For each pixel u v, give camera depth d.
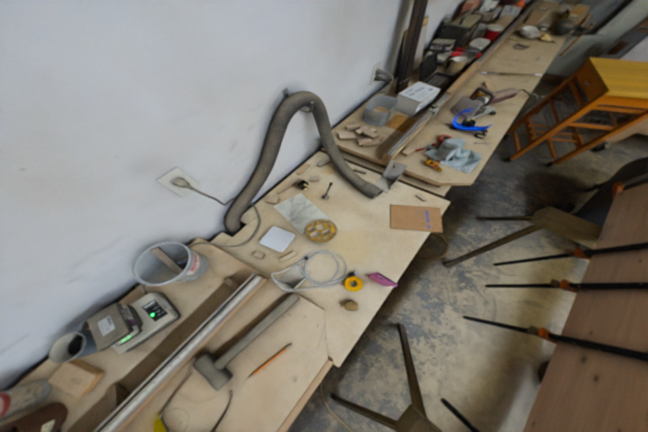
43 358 0.657
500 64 1.407
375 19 0.853
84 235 0.515
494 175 2.009
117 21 0.340
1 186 0.358
